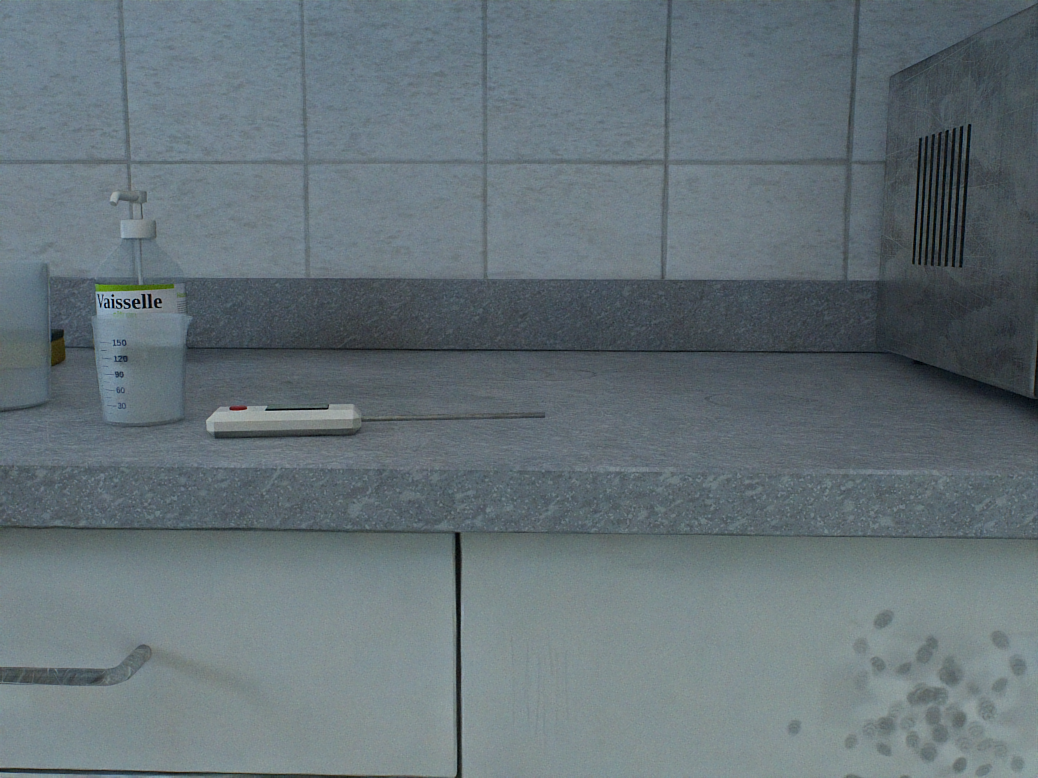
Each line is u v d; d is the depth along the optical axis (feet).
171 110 3.663
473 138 3.640
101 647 1.951
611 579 1.898
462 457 1.882
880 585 1.881
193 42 3.627
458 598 1.981
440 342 3.711
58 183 3.714
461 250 3.698
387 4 3.585
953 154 2.791
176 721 1.967
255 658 1.944
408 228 3.693
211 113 3.660
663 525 1.812
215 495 1.833
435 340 3.710
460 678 2.004
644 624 1.908
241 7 3.604
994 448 1.979
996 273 2.514
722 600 1.896
